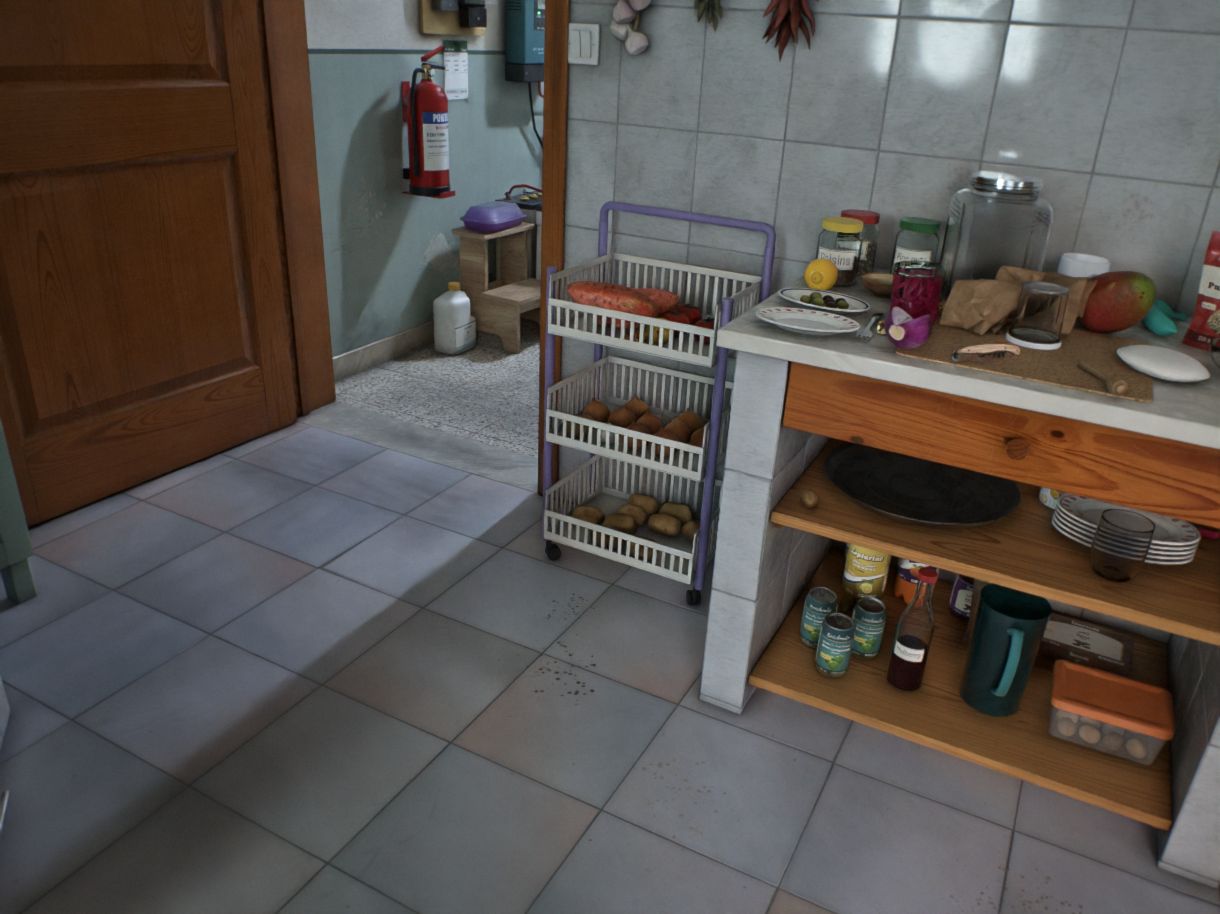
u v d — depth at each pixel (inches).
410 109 128.33
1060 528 62.77
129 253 92.60
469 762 65.37
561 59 83.50
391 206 134.18
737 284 83.81
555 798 62.71
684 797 63.39
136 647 75.08
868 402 57.81
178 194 95.57
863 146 74.53
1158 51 63.18
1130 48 63.88
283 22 102.91
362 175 127.48
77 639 75.59
